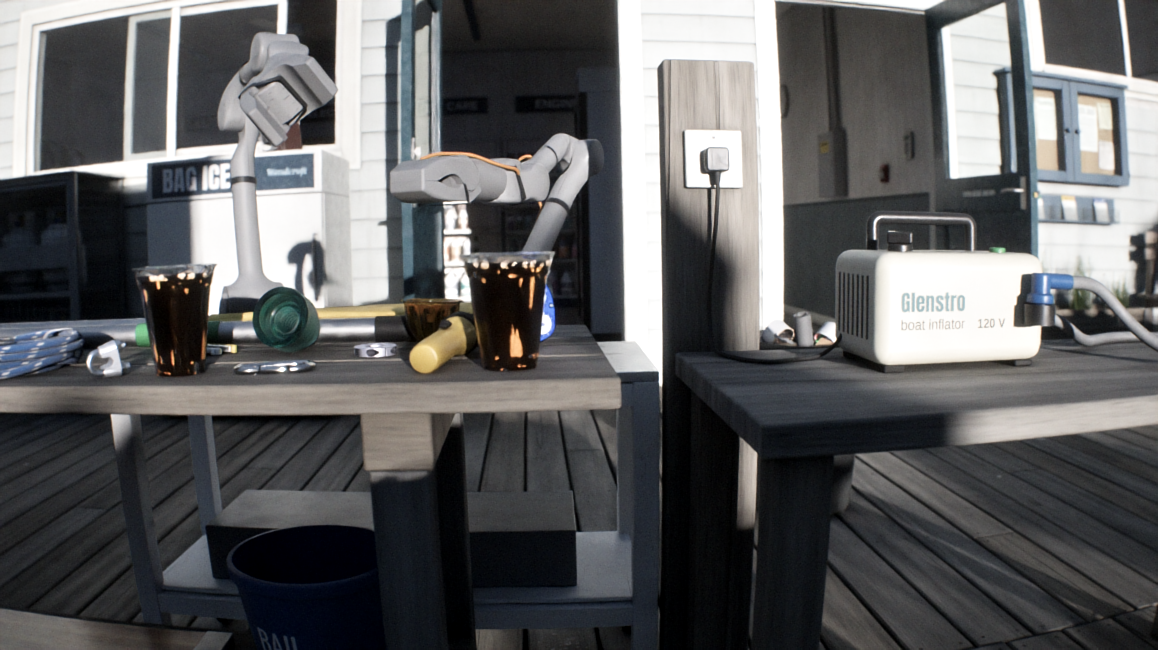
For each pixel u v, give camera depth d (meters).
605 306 5.699
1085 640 1.372
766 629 0.805
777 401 0.857
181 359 0.818
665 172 1.206
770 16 4.202
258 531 1.337
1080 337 1.107
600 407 0.791
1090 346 1.165
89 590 1.714
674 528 1.262
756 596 0.847
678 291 1.222
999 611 1.568
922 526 2.131
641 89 4.220
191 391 0.769
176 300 0.804
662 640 1.307
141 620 1.594
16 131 4.044
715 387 0.961
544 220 1.479
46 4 3.979
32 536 2.025
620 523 1.603
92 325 1.076
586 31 8.374
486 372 0.834
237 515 1.395
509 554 1.349
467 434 3.394
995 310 0.988
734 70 1.190
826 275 6.833
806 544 0.792
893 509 2.291
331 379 0.803
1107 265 4.472
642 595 1.292
